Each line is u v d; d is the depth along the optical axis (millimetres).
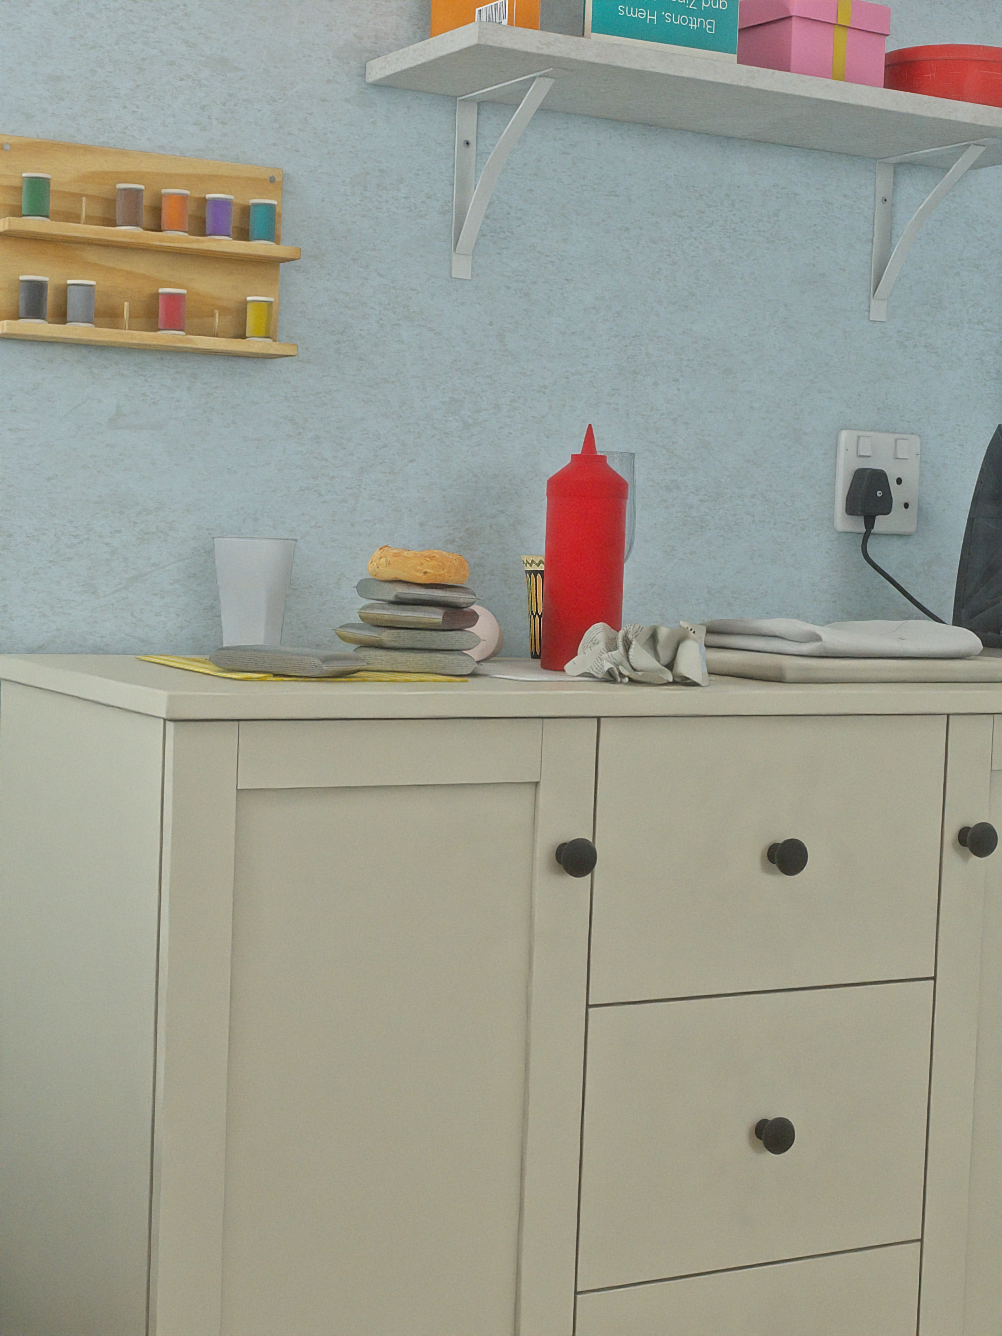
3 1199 2126
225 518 2259
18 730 2091
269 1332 1838
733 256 2541
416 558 2038
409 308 2344
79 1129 1937
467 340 2380
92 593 2196
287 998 1825
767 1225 2074
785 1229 2084
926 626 2332
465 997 1907
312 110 2275
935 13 2659
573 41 2143
